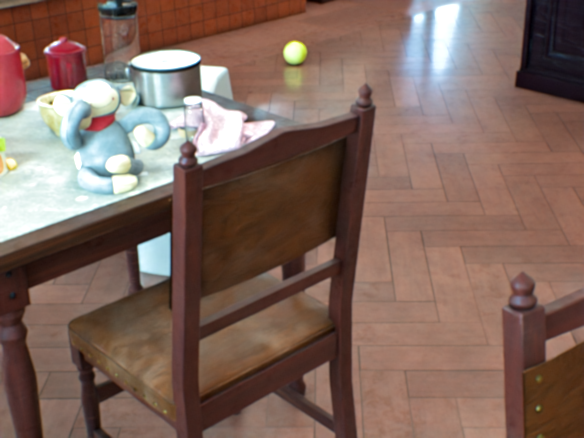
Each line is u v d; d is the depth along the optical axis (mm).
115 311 2072
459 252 3275
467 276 3122
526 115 4505
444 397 2535
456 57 5413
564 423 1170
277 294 1840
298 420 2461
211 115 2259
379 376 2627
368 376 2628
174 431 2435
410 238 3380
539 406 1130
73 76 2512
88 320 2043
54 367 2712
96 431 2158
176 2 5739
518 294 1097
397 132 4351
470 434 2395
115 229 1861
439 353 2722
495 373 2628
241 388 1874
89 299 3052
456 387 2574
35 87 2601
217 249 1691
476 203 3632
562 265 3174
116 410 2522
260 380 1905
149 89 2384
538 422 1140
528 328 1100
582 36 4551
